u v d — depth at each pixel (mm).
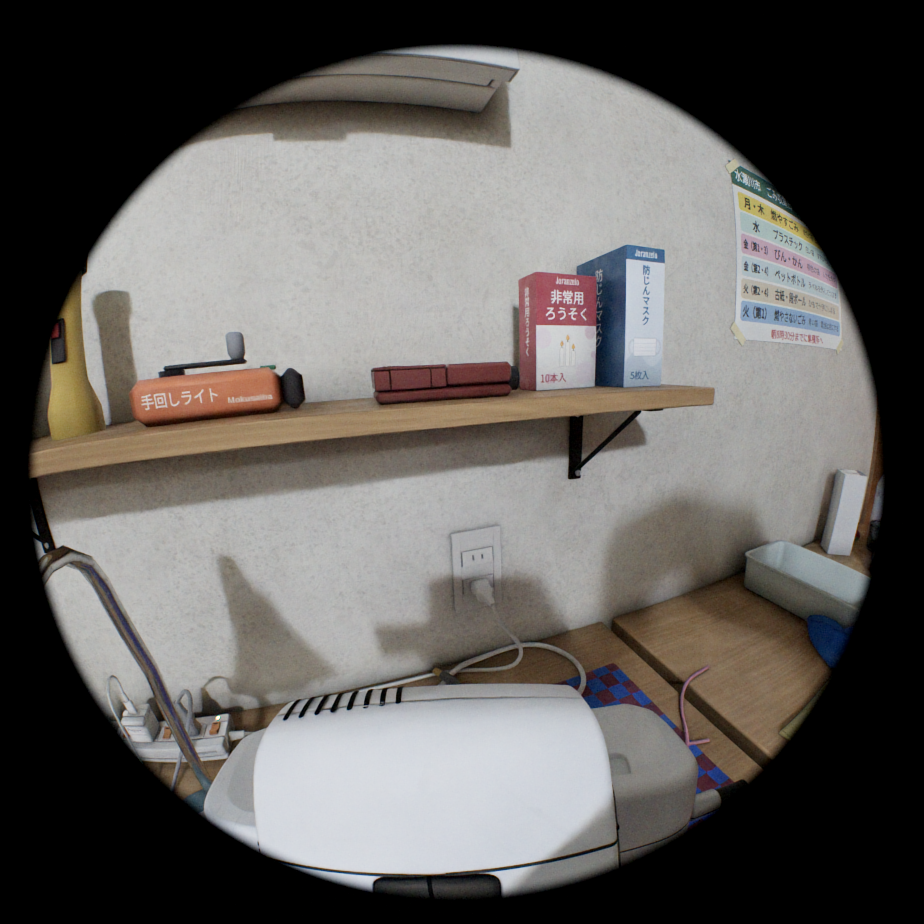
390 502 479
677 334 552
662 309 389
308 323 400
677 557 674
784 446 706
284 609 471
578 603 623
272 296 382
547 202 444
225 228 350
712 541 697
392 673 545
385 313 422
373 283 410
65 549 198
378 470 464
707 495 659
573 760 57
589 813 54
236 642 461
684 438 607
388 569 501
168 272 344
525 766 57
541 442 524
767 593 644
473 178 411
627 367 394
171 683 446
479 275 443
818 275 636
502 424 500
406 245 410
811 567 655
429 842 52
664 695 478
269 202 357
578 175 446
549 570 585
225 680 469
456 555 520
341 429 275
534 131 415
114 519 382
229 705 479
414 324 434
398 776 56
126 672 423
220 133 318
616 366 406
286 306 389
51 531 358
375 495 471
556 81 403
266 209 358
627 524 612
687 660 535
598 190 459
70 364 263
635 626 625
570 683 517
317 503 451
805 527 813
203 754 393
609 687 503
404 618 527
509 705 64
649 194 481
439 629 550
